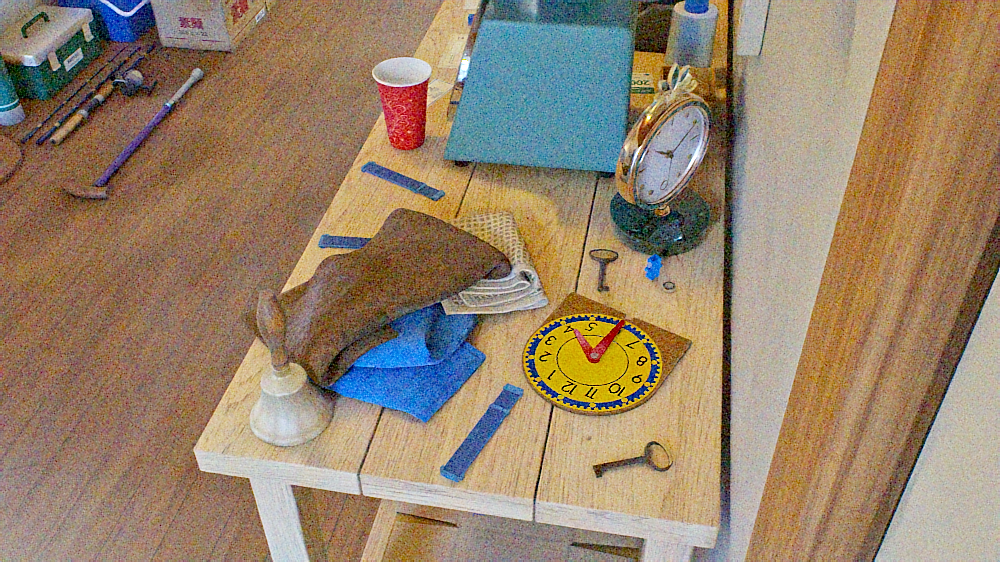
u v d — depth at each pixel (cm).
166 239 242.6
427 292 100.9
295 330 100.2
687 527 84.5
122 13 320.6
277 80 306.9
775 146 84.6
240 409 95.3
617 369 98.2
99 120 288.9
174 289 227.4
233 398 96.4
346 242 115.5
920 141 37.7
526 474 88.6
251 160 270.6
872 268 43.2
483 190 124.3
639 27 151.2
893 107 42.7
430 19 340.4
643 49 153.4
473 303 103.8
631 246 113.6
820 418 51.0
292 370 90.9
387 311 97.6
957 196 38.5
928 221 39.5
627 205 116.7
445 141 133.7
